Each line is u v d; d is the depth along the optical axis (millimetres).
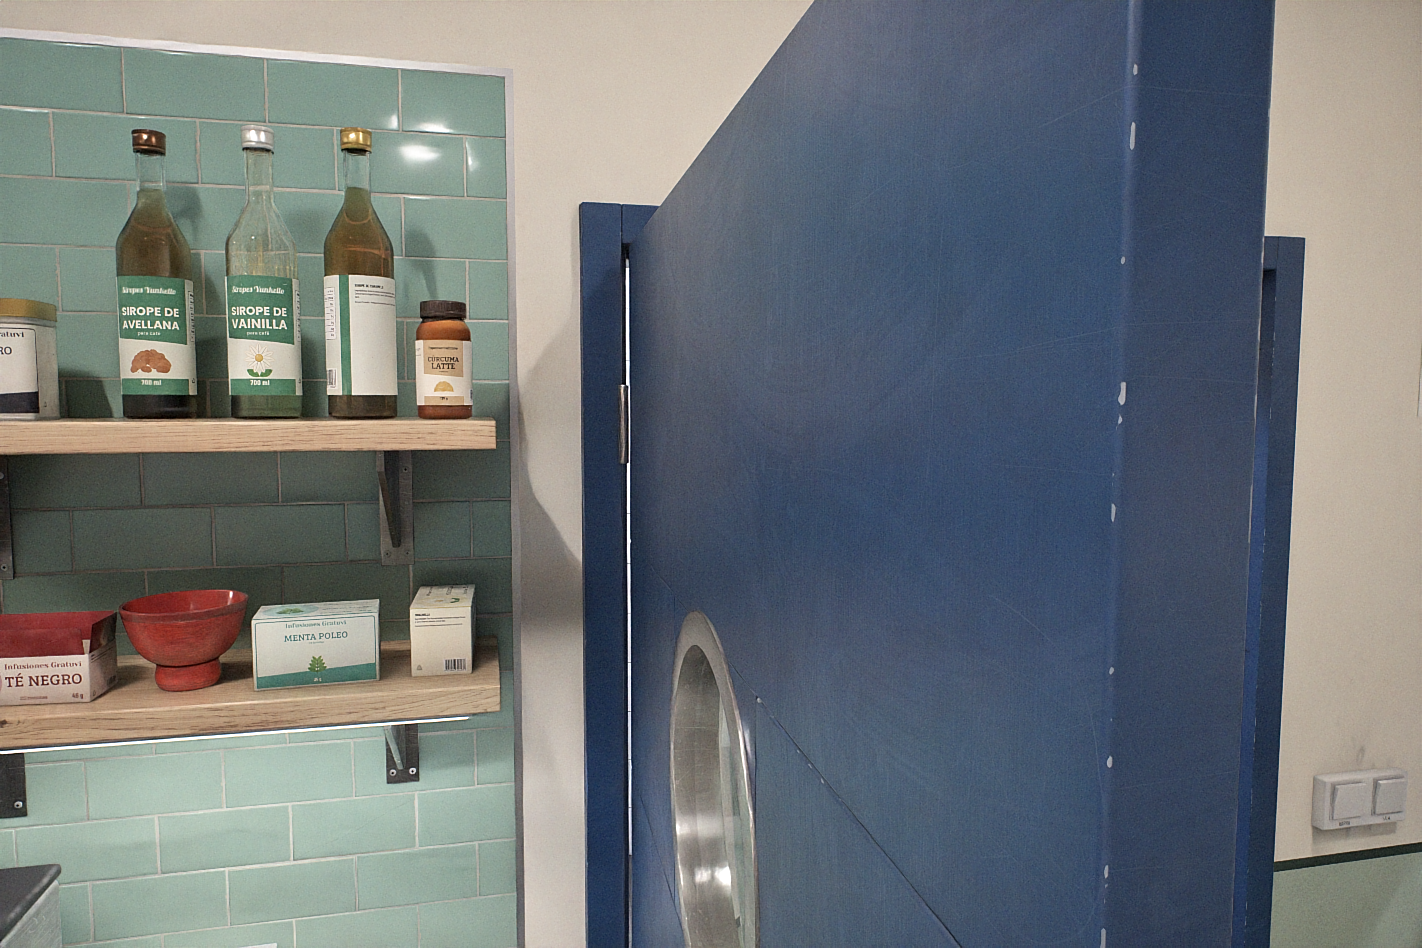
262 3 1087
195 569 1117
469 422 963
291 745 1158
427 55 1132
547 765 1232
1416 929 1601
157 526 1104
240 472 1120
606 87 1184
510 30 1152
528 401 1191
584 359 1183
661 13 1192
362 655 995
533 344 1187
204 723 926
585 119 1181
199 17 1073
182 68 1073
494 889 1229
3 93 1035
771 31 1227
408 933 1207
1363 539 1512
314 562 1147
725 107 1220
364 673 997
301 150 1109
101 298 1072
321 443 932
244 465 1120
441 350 1018
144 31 1062
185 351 1023
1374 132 1457
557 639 1223
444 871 1212
